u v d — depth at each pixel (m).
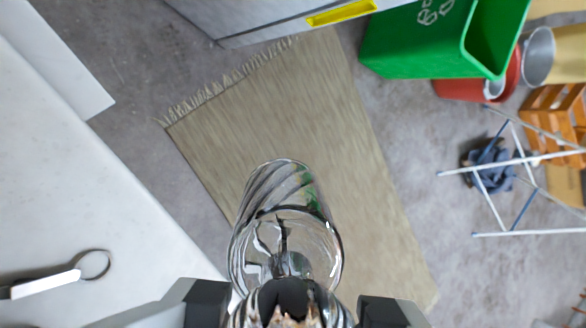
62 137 0.344
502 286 2.720
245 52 1.345
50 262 0.355
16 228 0.338
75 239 0.363
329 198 1.675
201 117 1.283
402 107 1.869
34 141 0.334
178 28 1.206
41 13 1.020
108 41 1.106
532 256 2.907
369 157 1.778
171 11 1.188
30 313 0.354
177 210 1.291
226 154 1.356
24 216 0.339
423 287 2.191
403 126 1.896
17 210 0.336
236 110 1.352
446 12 1.320
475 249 2.460
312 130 1.564
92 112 0.373
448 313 2.383
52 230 0.352
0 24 0.331
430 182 2.095
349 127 1.678
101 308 0.386
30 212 0.341
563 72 2.231
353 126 1.690
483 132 2.307
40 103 0.333
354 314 1.887
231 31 1.126
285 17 0.900
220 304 0.089
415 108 1.926
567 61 2.204
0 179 0.327
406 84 1.859
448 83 1.885
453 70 1.424
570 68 2.203
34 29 0.342
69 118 0.347
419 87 1.917
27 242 0.343
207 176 1.327
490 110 2.309
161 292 0.417
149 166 1.217
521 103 2.488
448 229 2.260
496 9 1.477
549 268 3.090
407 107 1.890
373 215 1.858
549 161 2.652
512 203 2.634
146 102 1.183
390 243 1.965
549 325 2.994
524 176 2.666
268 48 1.395
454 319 2.430
